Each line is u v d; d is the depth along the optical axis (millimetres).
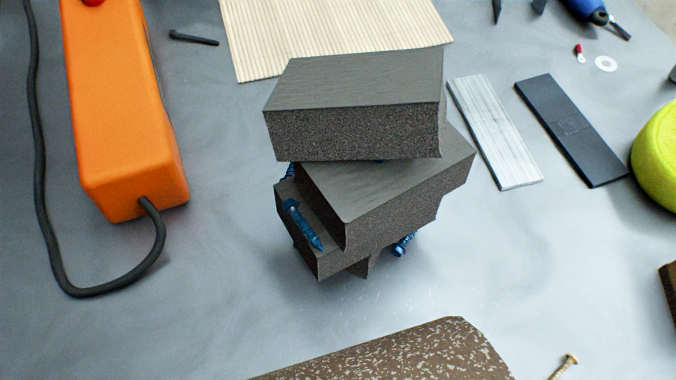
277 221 418
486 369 128
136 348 362
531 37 538
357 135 287
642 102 491
